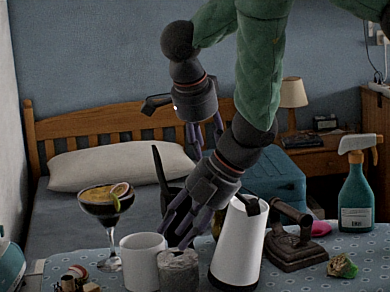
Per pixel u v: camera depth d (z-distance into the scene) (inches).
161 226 47.92
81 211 120.94
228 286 51.03
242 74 41.55
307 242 56.28
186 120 51.00
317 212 144.44
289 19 145.65
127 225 113.25
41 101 141.71
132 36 141.33
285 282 53.11
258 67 40.60
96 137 143.58
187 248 52.67
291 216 55.55
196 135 54.59
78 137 144.89
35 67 139.75
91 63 141.39
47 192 132.39
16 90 138.12
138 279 52.69
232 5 46.38
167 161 129.88
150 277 52.70
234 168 45.50
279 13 37.65
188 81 49.03
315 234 60.62
